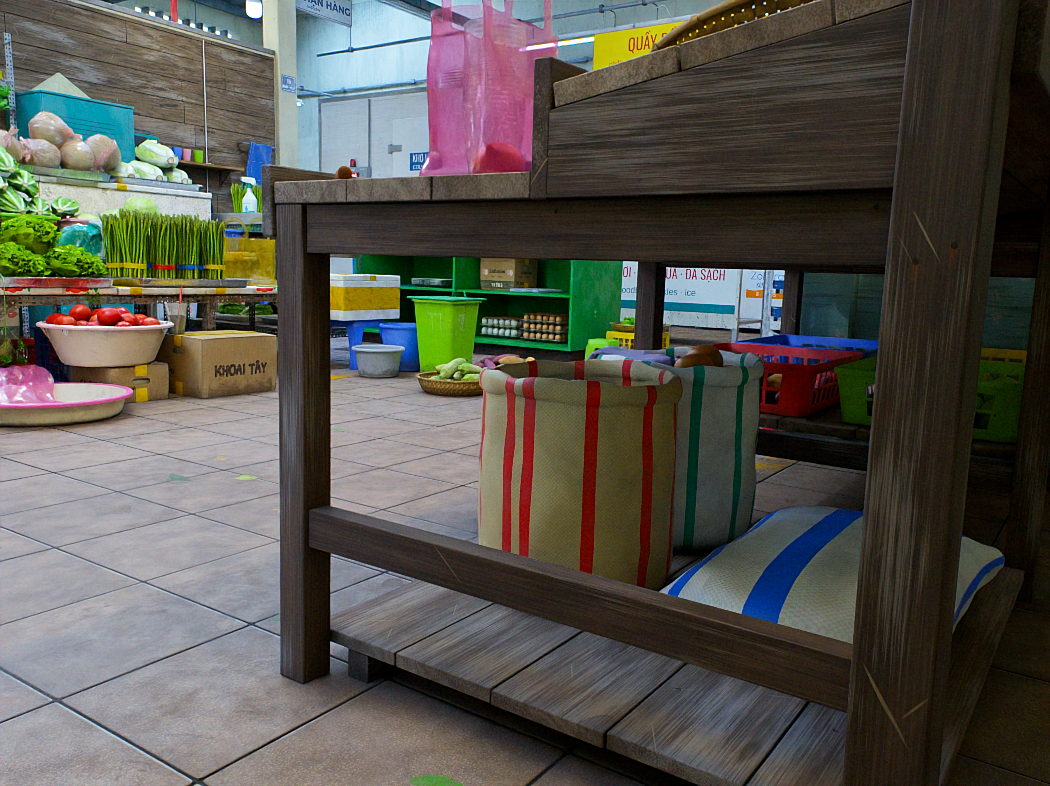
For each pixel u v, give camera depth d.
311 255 1.123
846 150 0.712
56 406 2.858
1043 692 1.251
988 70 0.592
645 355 1.740
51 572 1.591
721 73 0.765
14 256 3.263
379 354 4.314
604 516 1.270
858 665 0.682
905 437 0.645
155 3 11.572
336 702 1.149
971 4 0.595
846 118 0.710
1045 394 1.540
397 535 1.072
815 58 0.719
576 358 5.367
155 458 2.495
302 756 1.024
